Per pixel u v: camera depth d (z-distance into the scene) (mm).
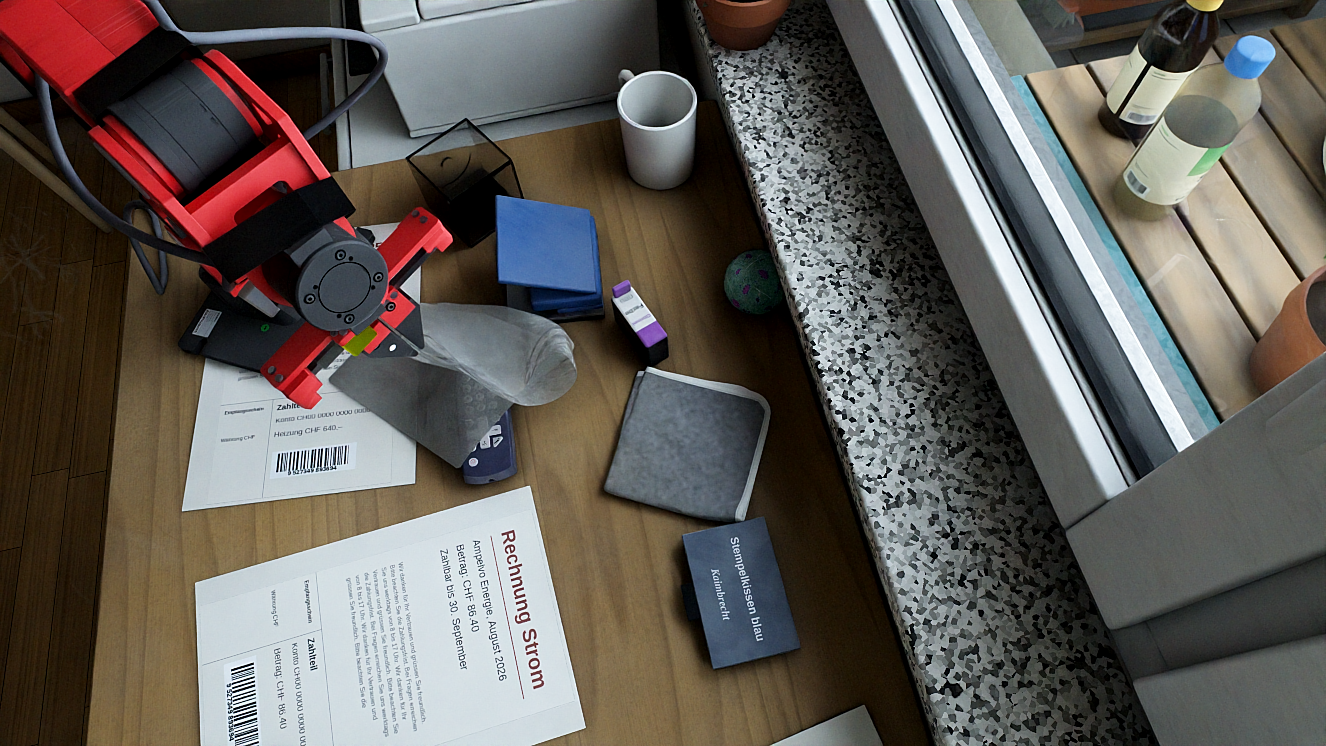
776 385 784
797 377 787
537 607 696
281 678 677
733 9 769
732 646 664
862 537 718
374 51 960
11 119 1750
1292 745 389
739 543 701
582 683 669
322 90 1219
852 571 703
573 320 818
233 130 456
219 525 738
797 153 767
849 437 639
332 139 1917
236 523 739
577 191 895
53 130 531
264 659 684
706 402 769
